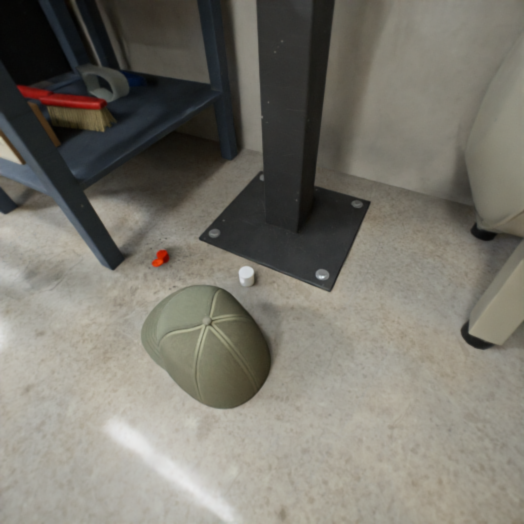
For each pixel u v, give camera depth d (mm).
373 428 433
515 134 320
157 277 642
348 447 419
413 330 534
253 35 733
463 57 572
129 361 518
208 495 390
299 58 426
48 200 848
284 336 538
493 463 401
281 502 382
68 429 450
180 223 757
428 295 582
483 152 371
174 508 383
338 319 556
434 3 542
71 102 630
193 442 431
